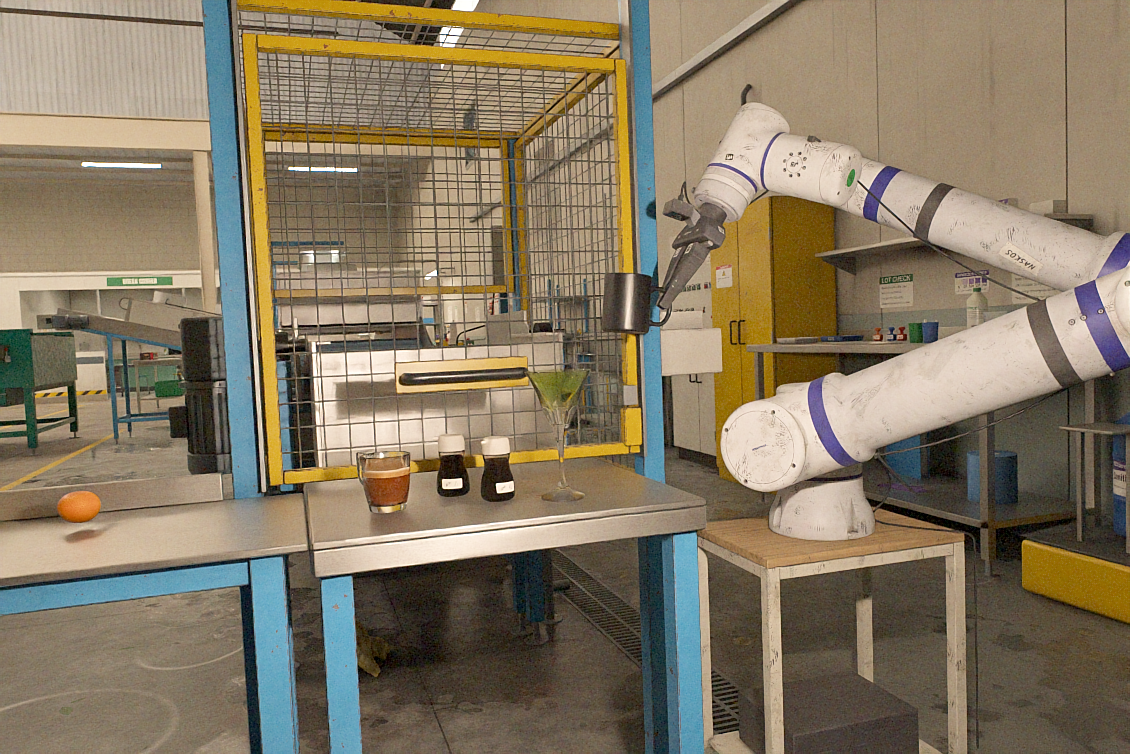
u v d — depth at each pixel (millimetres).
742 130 1441
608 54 1850
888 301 4499
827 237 4864
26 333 8319
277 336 1990
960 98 3950
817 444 1358
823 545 1495
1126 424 2867
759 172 1421
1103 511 3368
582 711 2185
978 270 3904
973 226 1341
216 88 1441
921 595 2995
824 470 1397
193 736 2135
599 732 2066
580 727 2097
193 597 3337
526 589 2698
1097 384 3287
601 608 2990
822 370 4891
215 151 1445
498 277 3396
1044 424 3610
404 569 3584
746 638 2651
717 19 6058
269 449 1479
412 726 2140
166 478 1428
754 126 1436
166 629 2966
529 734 2071
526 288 2597
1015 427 3756
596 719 2137
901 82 4316
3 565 1068
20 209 20806
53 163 19054
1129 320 1076
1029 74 3582
